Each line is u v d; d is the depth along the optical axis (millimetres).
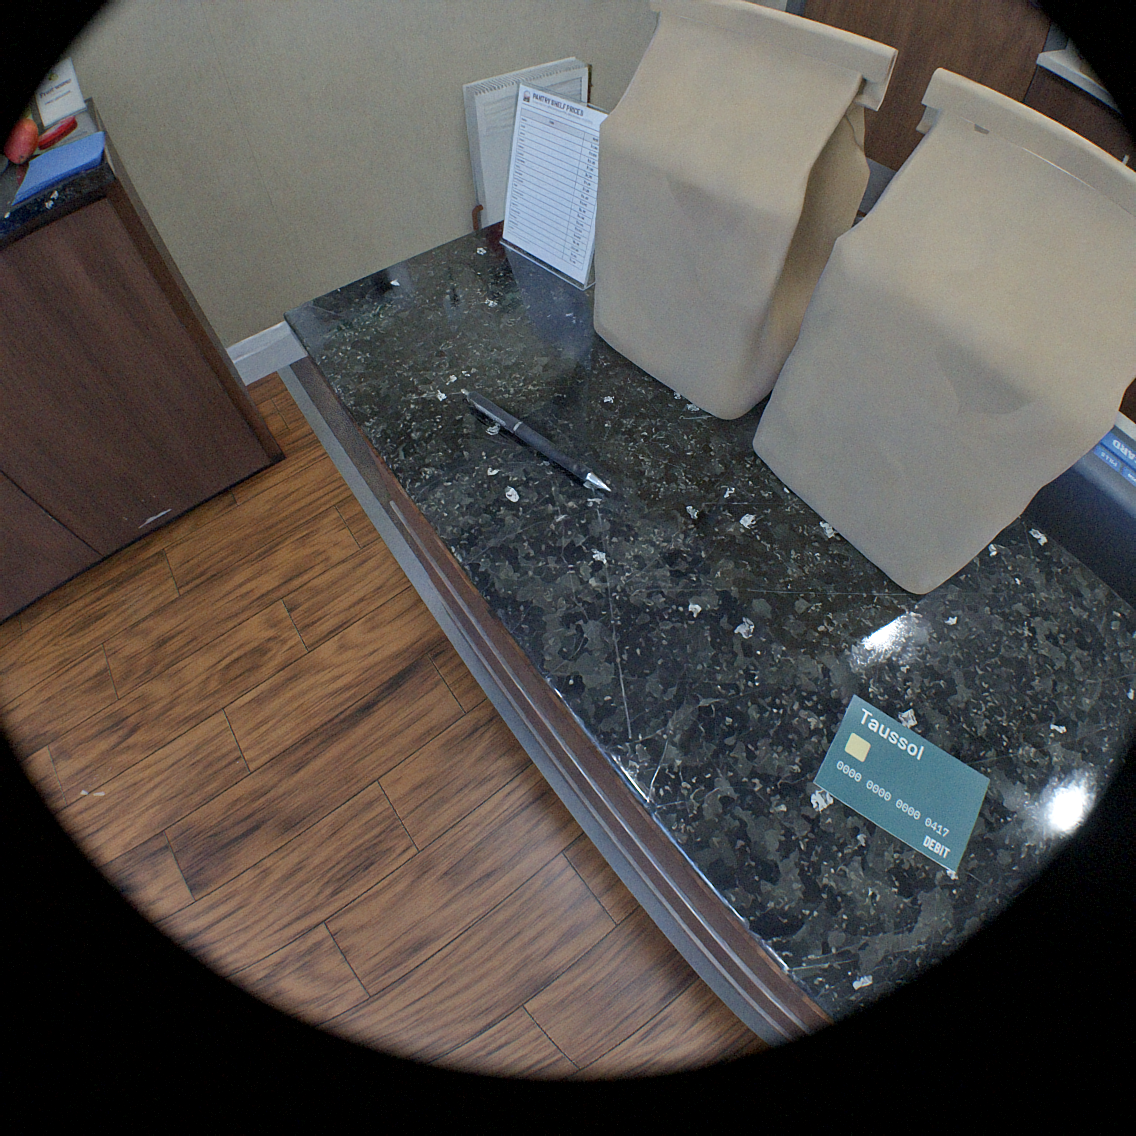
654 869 567
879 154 2014
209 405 1099
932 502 277
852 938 219
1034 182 207
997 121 210
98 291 826
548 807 966
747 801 259
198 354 1017
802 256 353
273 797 957
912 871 235
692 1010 763
